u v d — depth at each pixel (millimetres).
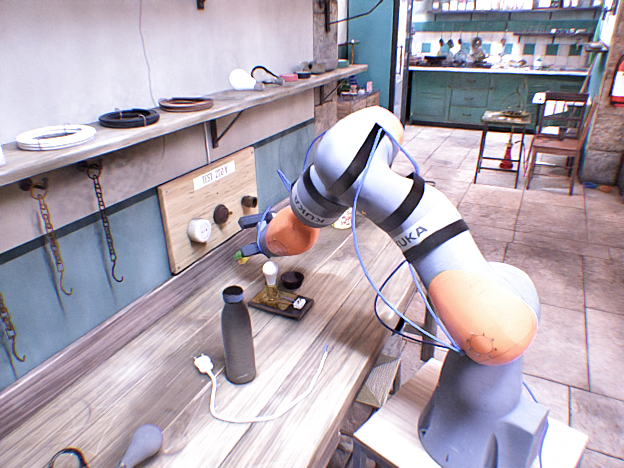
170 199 1251
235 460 887
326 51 1988
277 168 1785
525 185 4725
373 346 1181
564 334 2562
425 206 879
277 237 1217
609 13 4777
